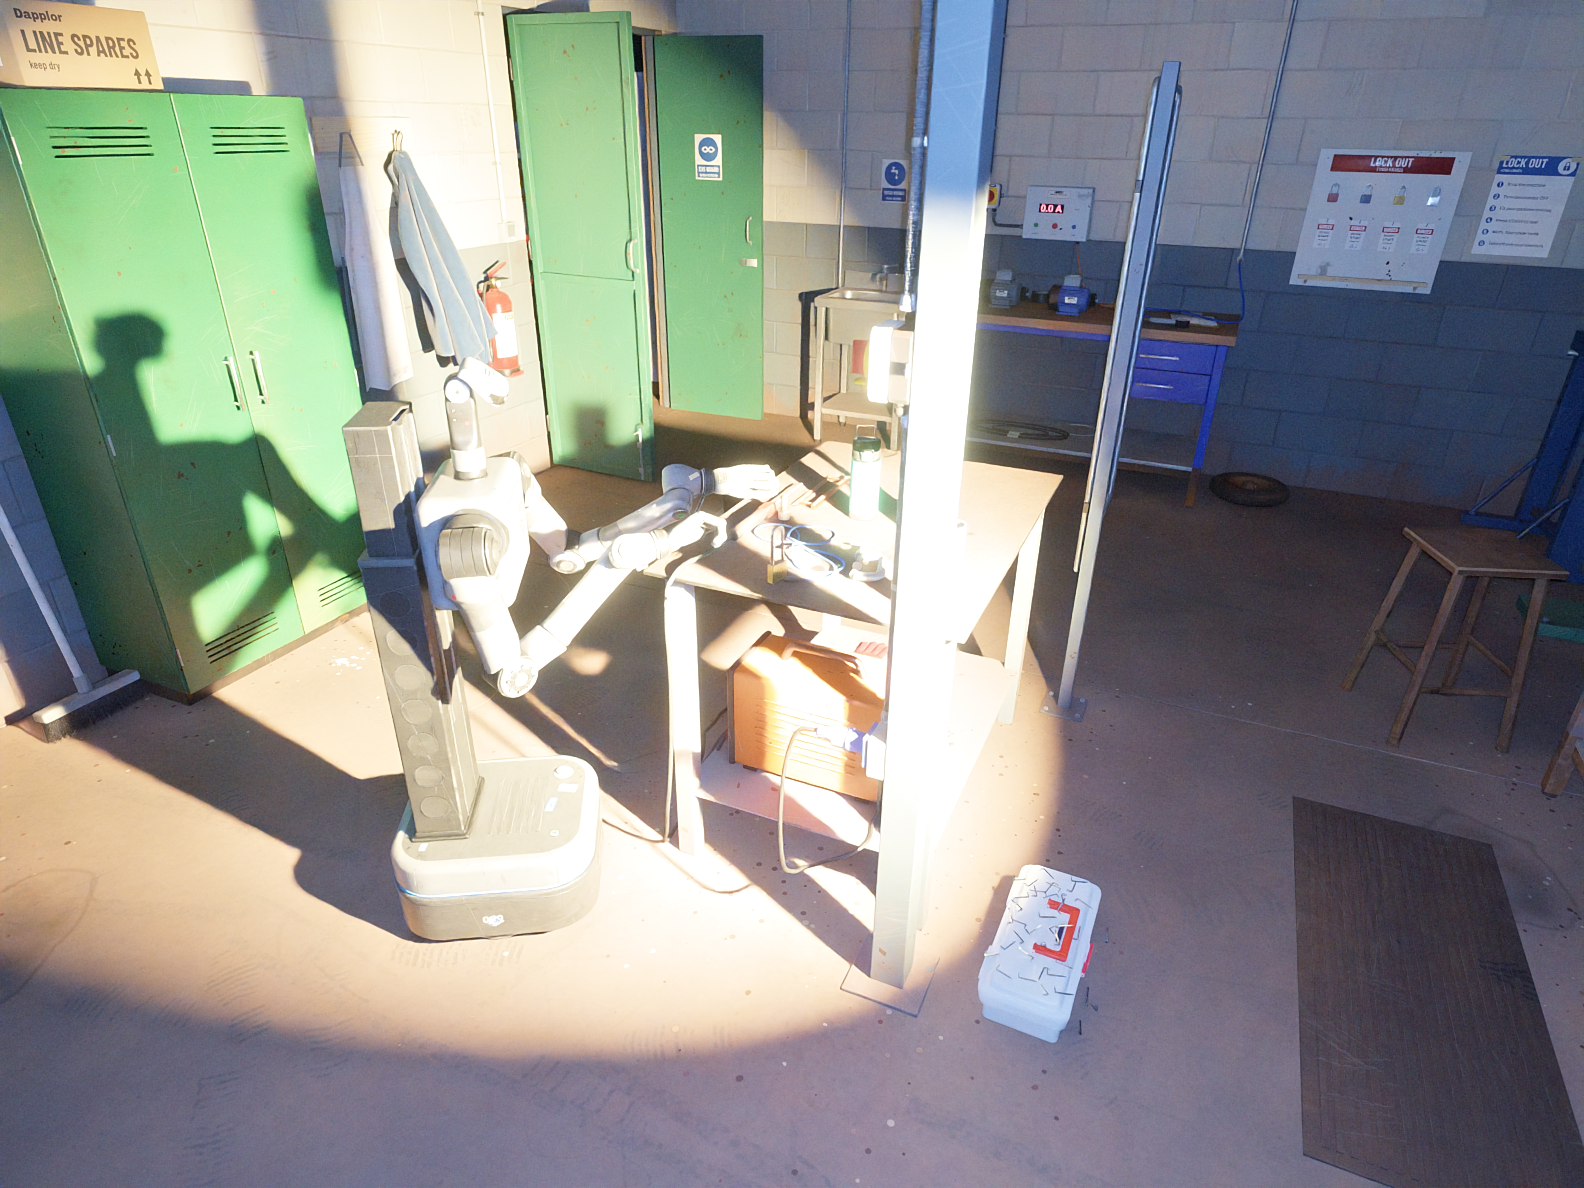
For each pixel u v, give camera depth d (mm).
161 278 2761
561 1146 1827
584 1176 1776
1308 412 5069
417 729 2091
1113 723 3144
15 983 2148
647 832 2632
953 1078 1970
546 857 2180
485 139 4409
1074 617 3056
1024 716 3173
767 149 5669
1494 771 2941
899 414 1600
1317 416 5060
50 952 2228
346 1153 1809
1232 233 4875
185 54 3138
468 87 4255
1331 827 2684
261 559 3243
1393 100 4399
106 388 2683
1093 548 2937
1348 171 4549
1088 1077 1976
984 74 1335
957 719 2783
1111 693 3310
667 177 5754
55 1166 1779
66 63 2510
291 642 3471
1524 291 4490
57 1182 1752
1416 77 4333
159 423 2838
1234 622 3797
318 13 3536
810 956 2251
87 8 2537
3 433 2875
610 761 2918
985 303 5189
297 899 2389
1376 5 4288
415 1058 1993
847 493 2636
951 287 1473
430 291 3966
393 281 3995
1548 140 4238
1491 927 2353
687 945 2275
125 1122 1858
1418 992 2176
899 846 1982
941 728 2054
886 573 2174
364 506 1866
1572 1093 1961
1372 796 2822
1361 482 5102
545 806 2336
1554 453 4554
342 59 3661
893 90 5252
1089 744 3036
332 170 3716
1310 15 4396
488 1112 1887
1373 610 3910
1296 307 4894
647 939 2290
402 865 2157
